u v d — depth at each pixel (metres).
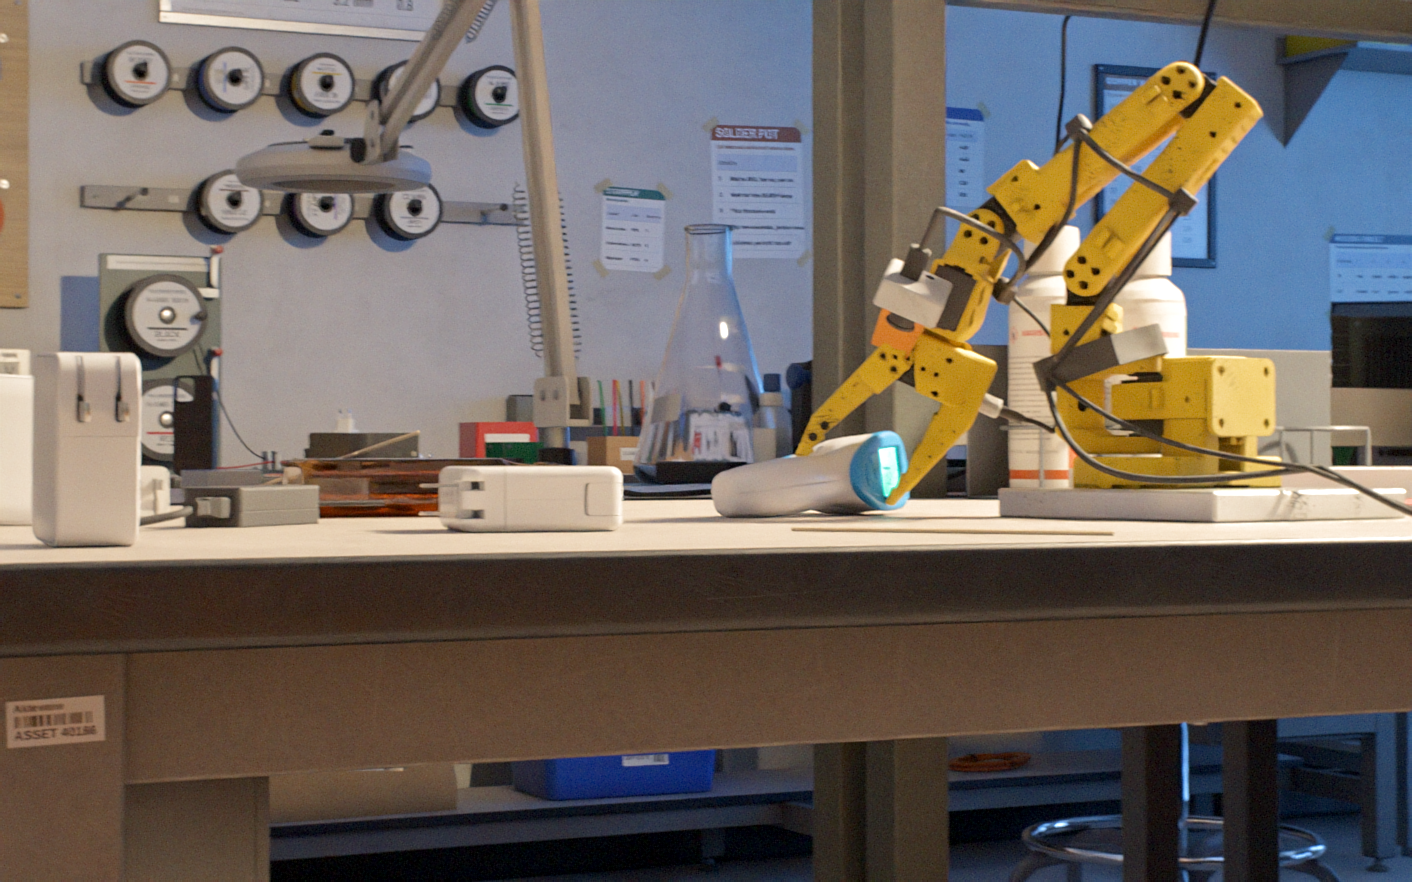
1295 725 5.190
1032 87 5.785
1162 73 1.429
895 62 2.062
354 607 0.917
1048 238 1.462
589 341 5.304
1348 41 5.883
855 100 2.148
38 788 0.920
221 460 4.964
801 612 0.996
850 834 2.138
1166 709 1.148
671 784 4.947
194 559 0.895
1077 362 1.439
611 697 1.030
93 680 0.928
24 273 4.787
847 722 1.077
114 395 0.994
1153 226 1.434
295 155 2.635
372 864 5.085
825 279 2.160
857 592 1.007
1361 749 5.329
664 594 0.970
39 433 1.031
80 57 4.854
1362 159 6.193
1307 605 1.104
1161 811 3.137
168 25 4.928
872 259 2.090
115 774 0.932
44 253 4.821
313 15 5.049
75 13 4.851
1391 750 5.305
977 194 5.717
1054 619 1.051
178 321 4.670
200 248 4.950
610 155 5.329
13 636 0.865
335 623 0.914
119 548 0.990
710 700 1.050
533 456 2.436
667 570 0.971
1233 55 6.029
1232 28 2.423
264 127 5.008
